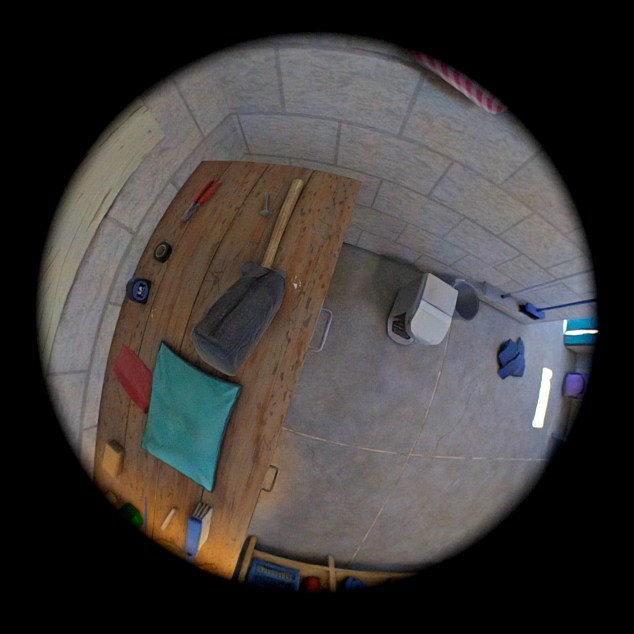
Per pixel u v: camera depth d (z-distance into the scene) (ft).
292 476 3.522
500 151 1.110
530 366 3.924
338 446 3.676
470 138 1.164
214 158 1.823
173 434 1.061
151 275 1.391
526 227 1.688
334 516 3.293
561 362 3.918
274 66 1.036
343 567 2.907
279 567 2.510
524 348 3.991
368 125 1.507
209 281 1.379
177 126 1.128
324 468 3.571
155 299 1.354
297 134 1.863
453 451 3.574
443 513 3.204
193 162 1.559
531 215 1.500
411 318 2.952
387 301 4.221
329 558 2.891
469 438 3.621
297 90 1.265
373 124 1.476
